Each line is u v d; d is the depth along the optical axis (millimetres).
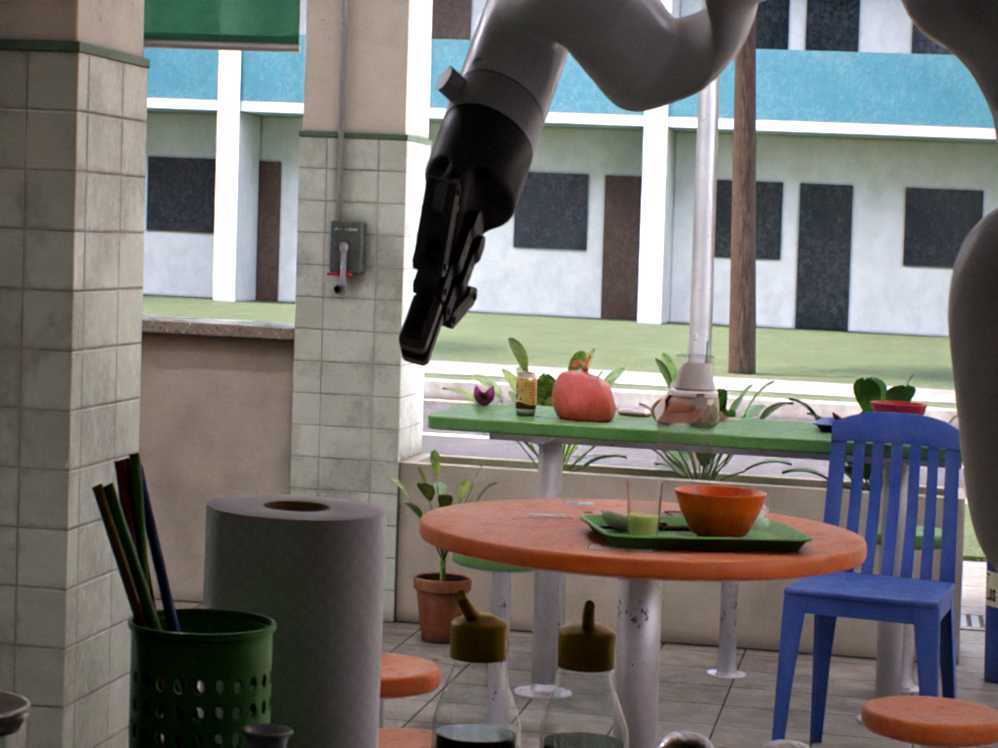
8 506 4503
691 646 8135
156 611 1373
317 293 8345
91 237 4550
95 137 4550
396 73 8268
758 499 4258
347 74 8301
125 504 1354
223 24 8512
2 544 4509
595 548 4141
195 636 1314
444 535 4270
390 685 4657
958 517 7976
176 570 8586
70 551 4501
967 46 1438
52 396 4478
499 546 4142
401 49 8262
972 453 1369
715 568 4052
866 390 8115
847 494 8043
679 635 8170
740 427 6984
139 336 4858
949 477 6492
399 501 8338
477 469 8280
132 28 4764
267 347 8488
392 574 8334
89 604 4619
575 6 1698
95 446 4618
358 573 1492
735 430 6865
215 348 8525
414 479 8324
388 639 7999
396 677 4670
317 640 1477
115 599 4773
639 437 6773
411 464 8324
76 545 4533
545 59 1749
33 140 4465
